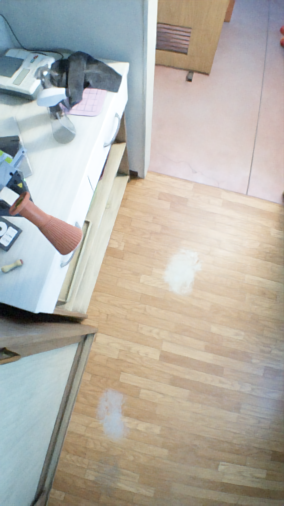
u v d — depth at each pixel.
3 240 0.725
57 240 0.583
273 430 1.375
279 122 1.865
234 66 1.999
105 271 1.589
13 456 0.762
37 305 0.703
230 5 1.974
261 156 1.790
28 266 0.728
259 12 2.203
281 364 1.462
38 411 0.926
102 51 0.931
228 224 1.666
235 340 1.496
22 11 0.816
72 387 1.357
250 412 1.400
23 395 0.748
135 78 1.019
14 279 0.719
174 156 1.783
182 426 1.384
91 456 1.342
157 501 1.284
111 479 1.313
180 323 1.518
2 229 0.733
